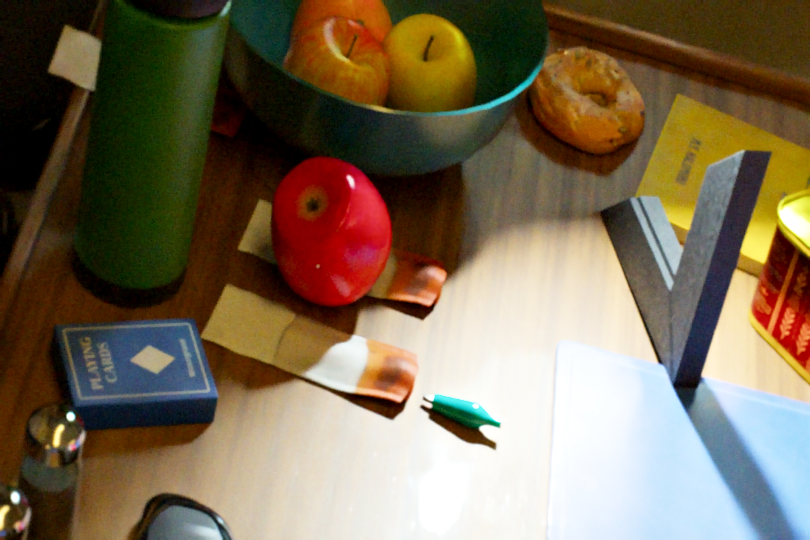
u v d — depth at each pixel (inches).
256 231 63.22
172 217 58.67
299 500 56.37
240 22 67.02
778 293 64.19
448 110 65.12
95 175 58.29
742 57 97.00
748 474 60.46
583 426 60.30
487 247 65.10
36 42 85.70
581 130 68.77
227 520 55.35
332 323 61.28
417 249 64.31
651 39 73.56
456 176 67.11
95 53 66.09
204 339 59.68
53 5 87.58
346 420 58.76
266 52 67.54
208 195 63.87
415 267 62.77
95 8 88.47
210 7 55.55
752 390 62.94
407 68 64.73
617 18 96.74
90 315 59.33
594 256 65.94
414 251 64.22
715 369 63.61
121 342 57.73
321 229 59.51
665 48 73.59
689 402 61.96
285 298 61.55
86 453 55.84
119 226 58.49
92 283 59.68
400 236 64.54
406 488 57.52
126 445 56.34
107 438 56.36
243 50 62.42
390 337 61.42
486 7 68.59
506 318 63.08
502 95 66.94
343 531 55.98
